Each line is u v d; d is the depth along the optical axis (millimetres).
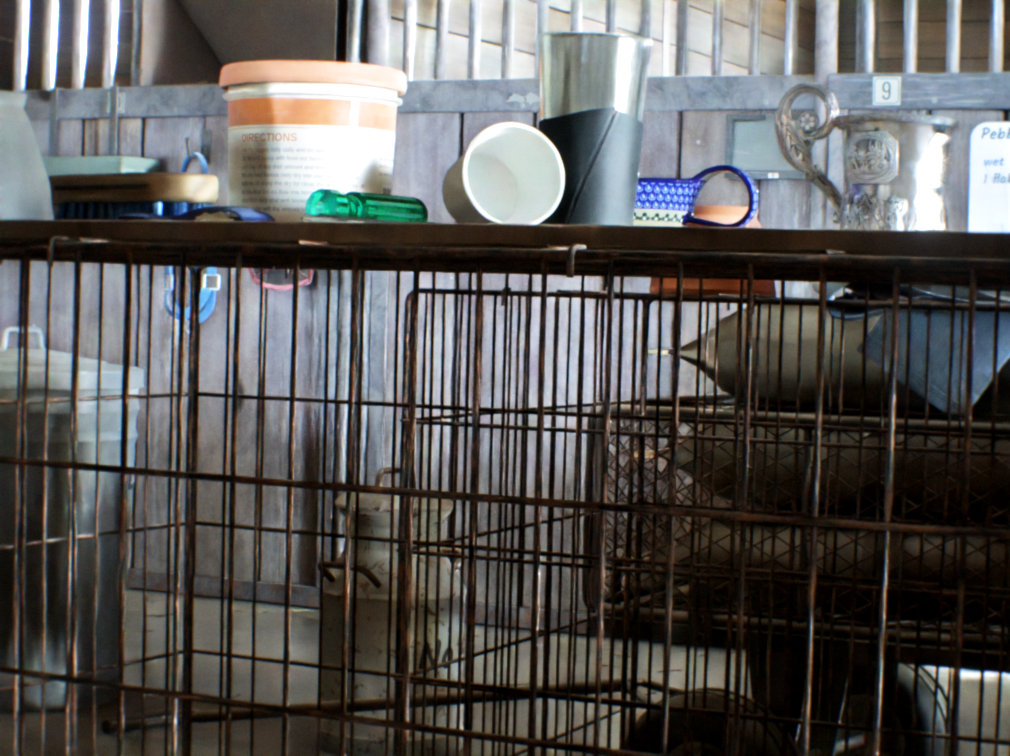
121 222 1300
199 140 5319
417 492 1174
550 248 1144
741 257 1093
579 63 1447
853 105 4563
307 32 5404
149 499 5399
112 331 5438
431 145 5054
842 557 2664
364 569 3490
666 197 1666
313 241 1224
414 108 5064
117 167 5210
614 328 4871
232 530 1231
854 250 1101
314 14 5357
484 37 5644
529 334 4970
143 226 1293
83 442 3811
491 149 1313
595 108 1449
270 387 5247
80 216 1728
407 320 2095
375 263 1494
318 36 5400
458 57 5520
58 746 3538
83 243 1273
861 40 4617
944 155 1655
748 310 1093
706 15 7062
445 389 5050
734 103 4738
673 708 1943
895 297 1059
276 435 5243
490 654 4622
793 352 2752
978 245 1072
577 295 2023
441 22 5045
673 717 2787
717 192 4767
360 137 1833
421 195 5067
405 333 2095
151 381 5390
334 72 1810
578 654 4654
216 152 5298
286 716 1219
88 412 3813
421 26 5345
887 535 1063
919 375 2551
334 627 3562
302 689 4142
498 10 5710
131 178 1684
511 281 4974
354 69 1817
